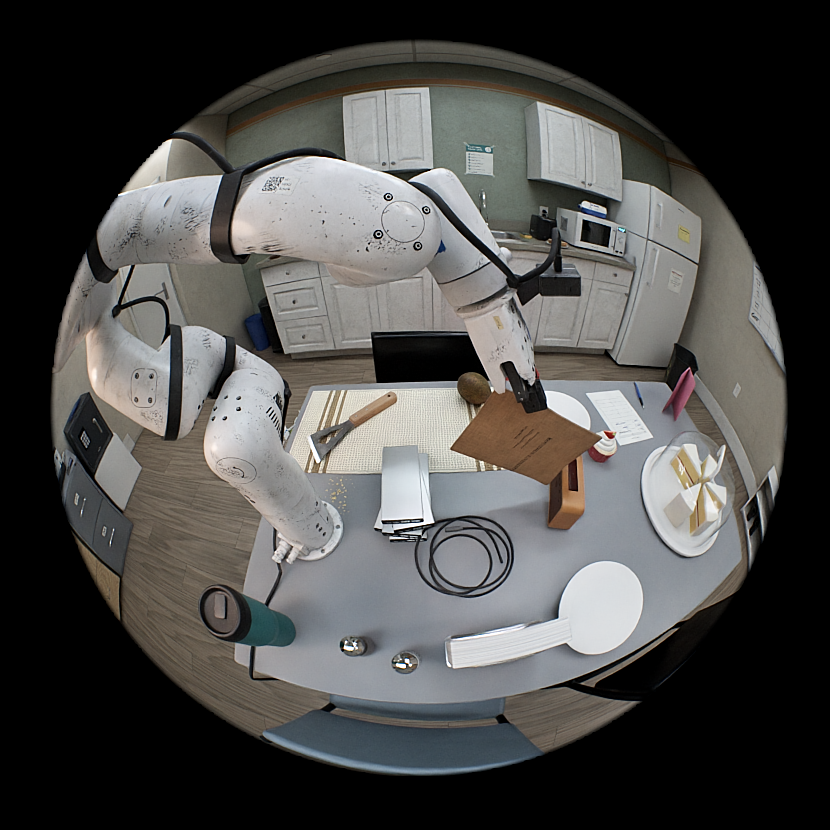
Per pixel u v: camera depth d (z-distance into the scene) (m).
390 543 0.466
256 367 0.331
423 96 1.016
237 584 0.965
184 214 0.116
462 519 0.490
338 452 0.619
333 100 1.129
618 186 1.316
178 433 0.224
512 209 1.883
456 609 0.373
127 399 0.175
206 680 0.475
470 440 0.440
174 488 1.332
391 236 0.151
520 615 0.353
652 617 0.274
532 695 0.589
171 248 0.130
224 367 0.304
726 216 0.564
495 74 0.869
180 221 0.117
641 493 0.483
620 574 0.351
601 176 1.301
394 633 0.346
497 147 1.500
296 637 0.327
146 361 0.192
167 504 1.236
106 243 0.058
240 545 1.121
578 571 0.392
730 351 1.238
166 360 0.215
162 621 0.648
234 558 1.064
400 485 0.454
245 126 1.108
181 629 0.673
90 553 0.430
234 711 0.371
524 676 0.268
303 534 0.397
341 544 0.464
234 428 0.253
